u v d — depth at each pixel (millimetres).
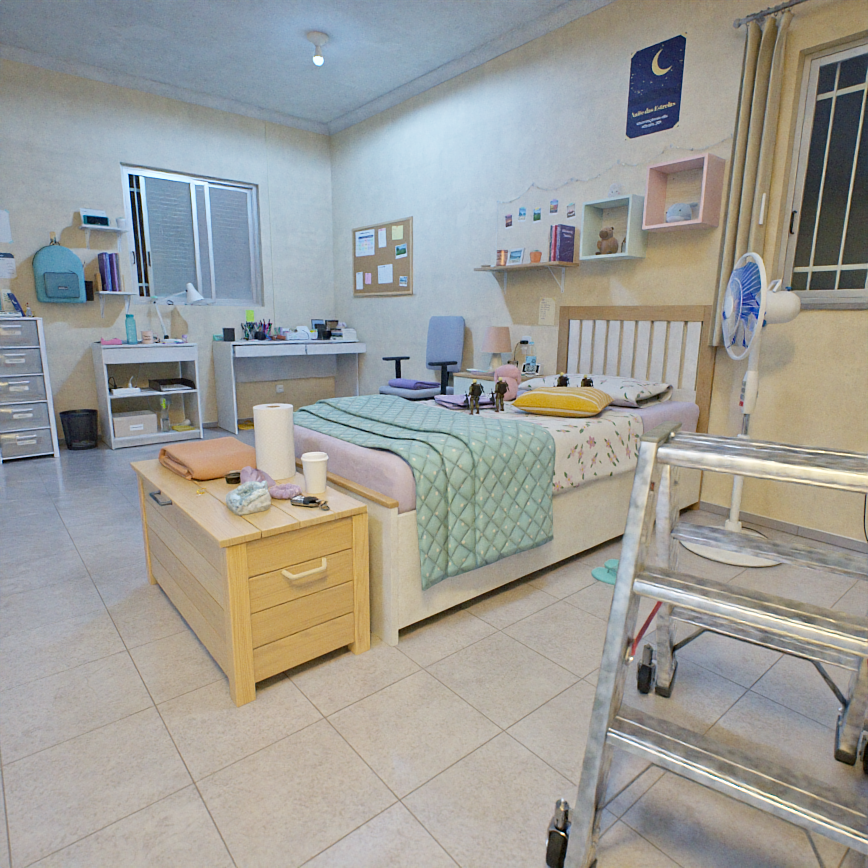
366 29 3427
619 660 964
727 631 1262
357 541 1583
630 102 2965
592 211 3101
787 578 2168
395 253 4661
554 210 3415
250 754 1277
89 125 4049
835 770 1246
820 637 826
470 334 4112
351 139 4969
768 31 2313
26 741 1308
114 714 1399
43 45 3671
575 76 3195
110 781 1199
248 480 1680
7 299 3828
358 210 5021
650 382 2913
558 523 2144
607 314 3185
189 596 1677
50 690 1486
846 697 1251
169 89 4310
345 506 1563
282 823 1104
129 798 1157
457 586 1836
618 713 998
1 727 1352
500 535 1837
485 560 1800
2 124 3746
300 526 1453
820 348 2444
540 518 1951
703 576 2178
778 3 2407
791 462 910
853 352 2355
